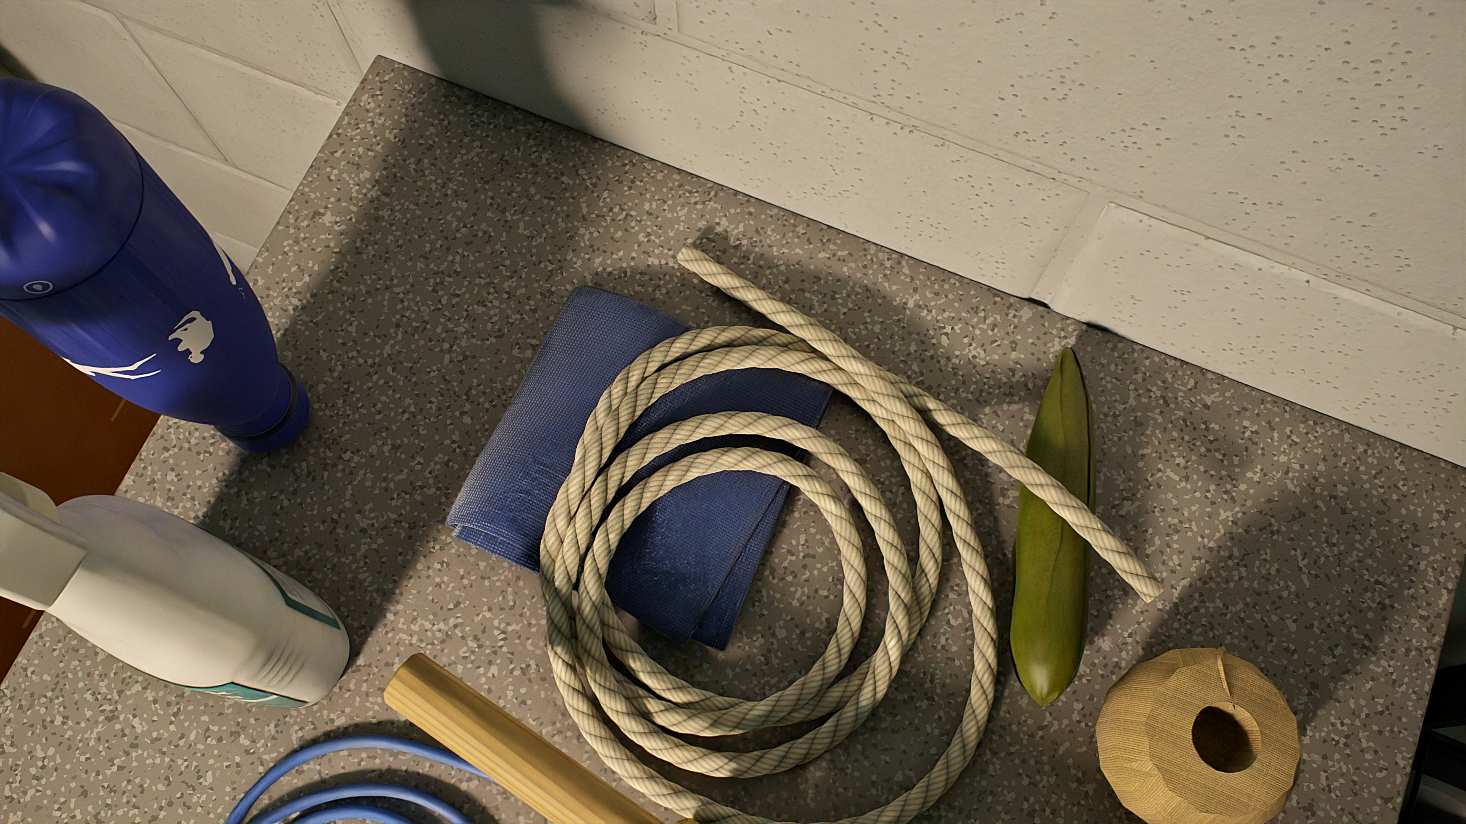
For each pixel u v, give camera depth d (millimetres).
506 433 602
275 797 573
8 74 1007
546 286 650
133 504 493
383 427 627
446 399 631
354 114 683
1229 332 589
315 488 618
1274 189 478
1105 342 635
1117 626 591
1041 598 557
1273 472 613
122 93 943
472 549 607
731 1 514
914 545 604
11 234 377
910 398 614
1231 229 514
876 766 573
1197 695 511
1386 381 571
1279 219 494
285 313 648
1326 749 572
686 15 537
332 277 653
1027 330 638
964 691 583
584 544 568
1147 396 626
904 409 602
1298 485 611
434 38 652
